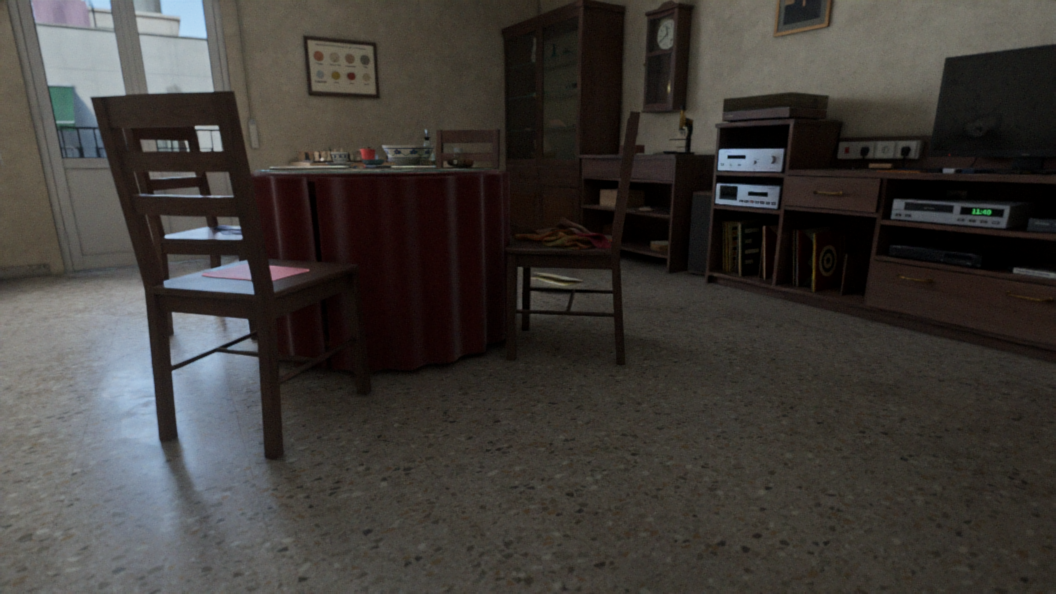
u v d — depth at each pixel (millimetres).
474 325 2187
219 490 1366
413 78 4882
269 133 4371
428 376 2063
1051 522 1237
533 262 2125
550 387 1962
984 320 2297
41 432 1655
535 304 3047
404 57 4802
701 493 1347
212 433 1646
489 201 2190
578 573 1091
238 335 2540
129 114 1343
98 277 3762
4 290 3407
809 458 1500
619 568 1104
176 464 1481
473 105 5235
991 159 2570
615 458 1503
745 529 1217
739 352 2301
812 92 3250
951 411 1769
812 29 3189
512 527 1226
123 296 3252
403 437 1619
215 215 1381
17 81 3545
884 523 1235
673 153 3835
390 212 1902
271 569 1105
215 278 1616
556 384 1987
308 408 1806
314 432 1650
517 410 1787
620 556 1137
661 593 1041
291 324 2031
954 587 1053
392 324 2012
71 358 2259
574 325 2671
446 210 1978
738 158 3202
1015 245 2538
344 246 1910
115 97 1347
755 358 2233
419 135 5018
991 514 1265
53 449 1559
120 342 2451
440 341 2090
